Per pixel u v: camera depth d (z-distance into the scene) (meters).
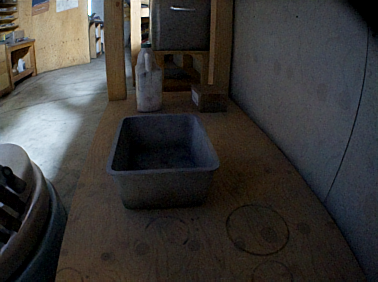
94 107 1.613
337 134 0.430
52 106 1.732
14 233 0.407
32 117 1.562
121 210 0.487
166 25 1.035
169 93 1.150
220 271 0.371
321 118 0.482
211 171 0.420
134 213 0.481
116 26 0.846
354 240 0.376
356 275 0.319
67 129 1.317
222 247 0.412
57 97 1.953
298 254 0.386
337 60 0.366
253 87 0.854
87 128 1.312
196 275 0.365
